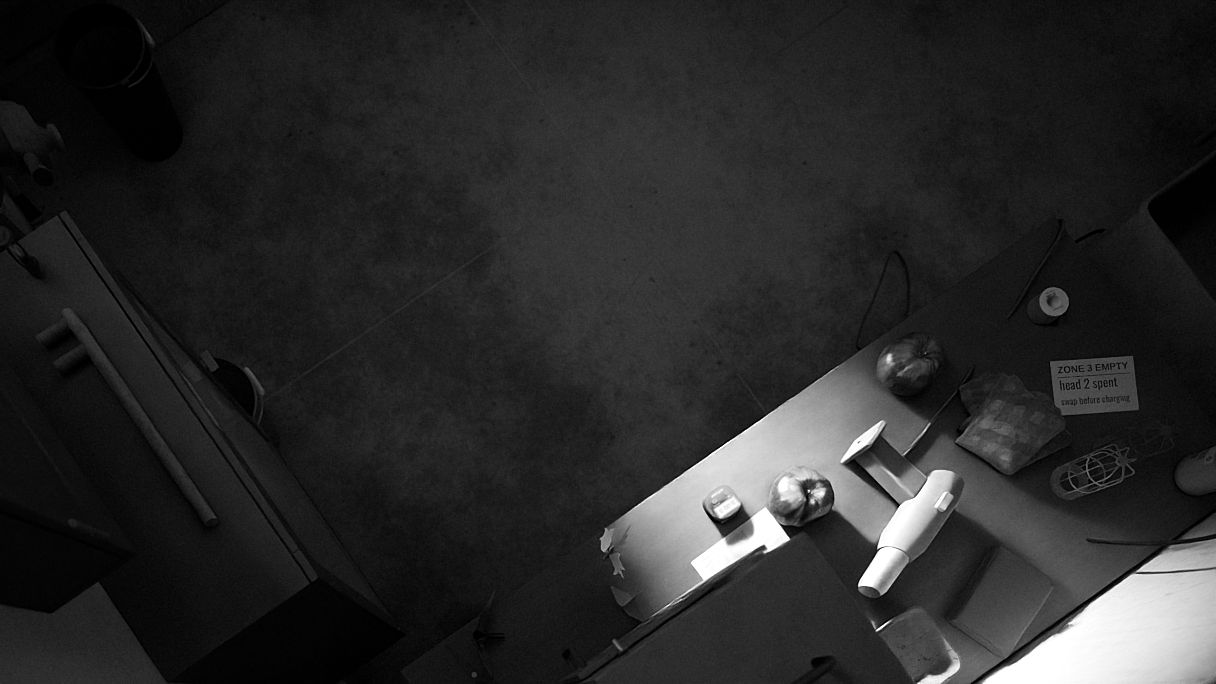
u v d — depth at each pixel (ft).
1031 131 6.080
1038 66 6.108
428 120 6.079
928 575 3.051
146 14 5.825
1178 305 3.259
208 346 5.982
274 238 6.028
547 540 5.907
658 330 5.993
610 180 6.055
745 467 3.072
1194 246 3.619
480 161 6.062
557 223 6.037
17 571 1.874
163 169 6.055
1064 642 2.867
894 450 2.897
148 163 6.058
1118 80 6.103
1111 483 3.071
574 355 5.982
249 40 6.111
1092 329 3.103
